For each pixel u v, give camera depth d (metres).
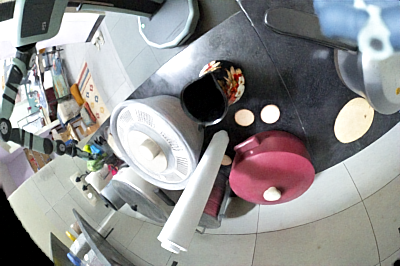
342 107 0.290
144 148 0.242
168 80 0.374
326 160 0.340
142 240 0.350
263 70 0.313
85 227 0.213
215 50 0.324
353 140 0.300
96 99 1.768
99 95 1.716
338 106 0.292
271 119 0.335
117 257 0.159
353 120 0.286
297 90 0.308
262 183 0.275
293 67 0.296
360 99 0.268
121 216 0.556
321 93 0.295
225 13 1.054
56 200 0.284
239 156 0.314
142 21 0.966
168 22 0.926
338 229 0.160
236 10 1.029
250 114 0.343
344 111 0.287
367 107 0.266
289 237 0.221
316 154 0.341
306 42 0.273
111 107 1.703
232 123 0.369
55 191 0.316
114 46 1.392
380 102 0.151
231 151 0.396
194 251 0.274
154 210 0.326
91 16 1.123
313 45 0.271
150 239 0.355
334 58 0.259
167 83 0.378
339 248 0.112
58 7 0.195
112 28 1.330
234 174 0.298
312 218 0.237
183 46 1.210
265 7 0.272
